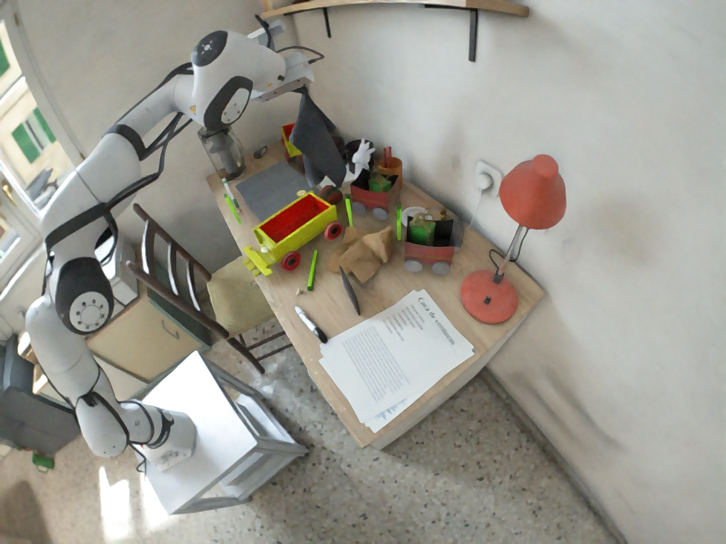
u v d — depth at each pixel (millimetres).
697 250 248
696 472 261
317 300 749
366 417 573
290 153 1086
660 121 218
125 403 551
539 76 377
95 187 275
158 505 1036
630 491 550
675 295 325
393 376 616
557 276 631
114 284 896
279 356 1475
